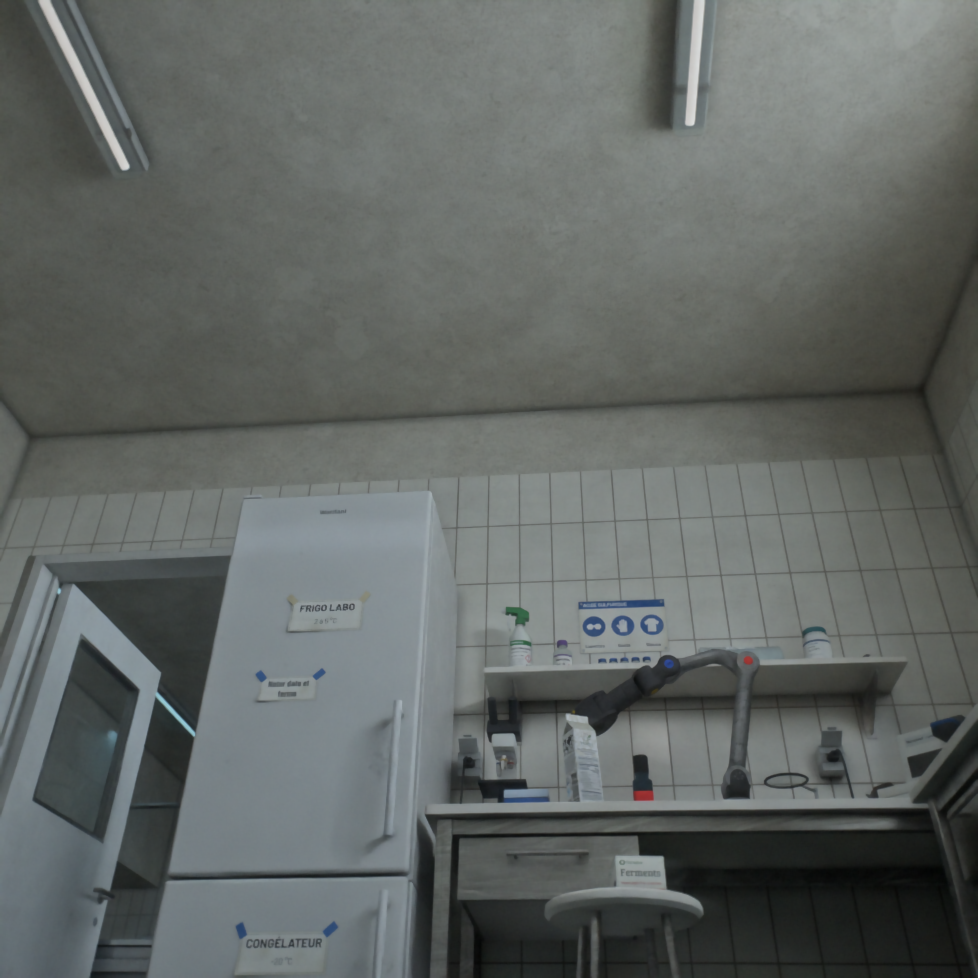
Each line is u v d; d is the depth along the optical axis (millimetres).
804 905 2830
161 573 3863
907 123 2901
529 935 2722
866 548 3484
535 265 3367
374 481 3881
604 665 3064
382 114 2897
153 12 2656
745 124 2909
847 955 2747
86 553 3818
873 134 2932
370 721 2566
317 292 3485
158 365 3815
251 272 3413
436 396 3942
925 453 3695
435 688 2882
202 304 3542
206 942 2291
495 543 3652
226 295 3504
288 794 2475
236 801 2479
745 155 2996
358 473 3912
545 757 3157
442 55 2743
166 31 2700
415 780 2488
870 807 2370
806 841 2604
